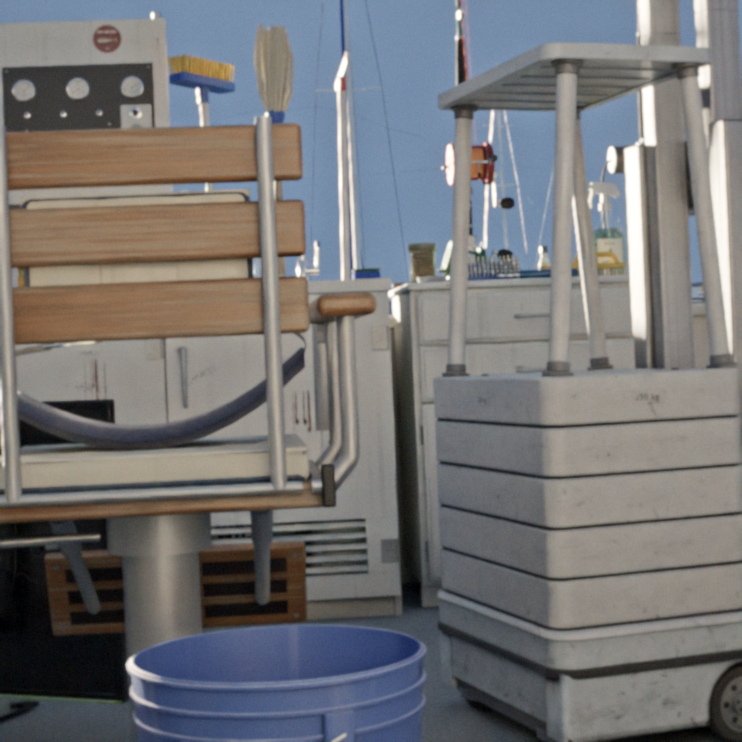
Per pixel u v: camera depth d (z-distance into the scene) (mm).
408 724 1466
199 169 1956
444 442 2777
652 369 2659
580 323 3954
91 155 1943
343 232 4241
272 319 1944
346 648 1657
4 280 1913
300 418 3804
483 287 3938
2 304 1913
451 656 2800
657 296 2814
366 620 3802
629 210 2875
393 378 4378
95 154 1944
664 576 2415
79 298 1944
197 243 1957
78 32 4204
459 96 2709
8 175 1934
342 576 3818
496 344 3940
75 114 4202
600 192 4207
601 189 4207
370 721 1418
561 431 2358
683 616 2432
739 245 2554
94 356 3756
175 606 2130
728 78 2614
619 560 2390
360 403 3818
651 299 2837
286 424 3801
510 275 3999
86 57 4207
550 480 2366
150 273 1975
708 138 2594
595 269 2893
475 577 2662
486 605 2633
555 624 2368
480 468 2634
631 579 2396
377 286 3819
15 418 1919
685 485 2427
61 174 1940
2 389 1916
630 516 2396
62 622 2698
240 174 1961
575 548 2365
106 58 4212
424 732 2648
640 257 2843
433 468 3922
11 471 1916
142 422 3768
